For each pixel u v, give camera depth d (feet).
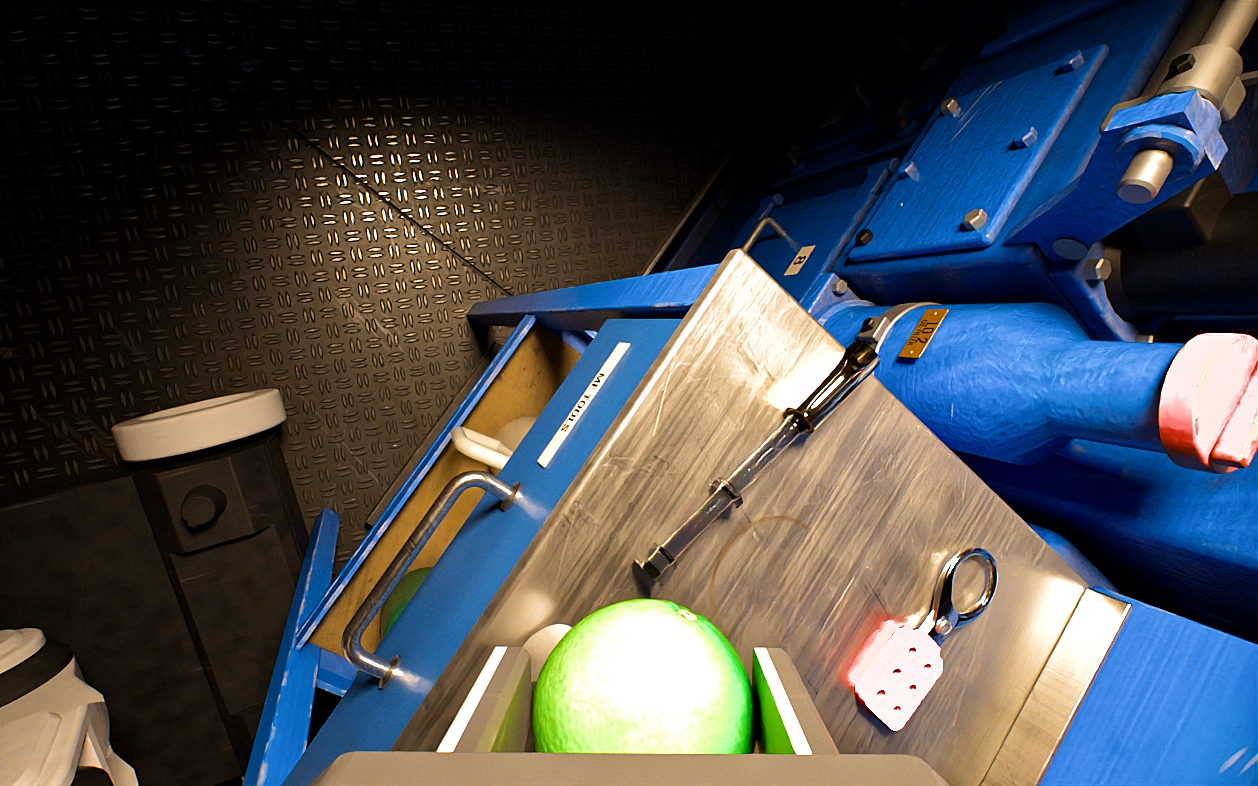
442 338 3.537
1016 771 1.383
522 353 2.188
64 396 2.895
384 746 1.002
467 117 3.450
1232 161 1.864
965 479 1.284
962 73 2.352
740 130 4.106
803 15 4.206
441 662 1.024
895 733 1.291
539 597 0.947
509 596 0.928
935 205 1.916
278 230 3.159
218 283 3.084
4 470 2.839
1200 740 1.380
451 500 1.163
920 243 1.862
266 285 3.167
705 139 4.031
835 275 2.178
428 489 2.116
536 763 0.315
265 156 3.099
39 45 2.714
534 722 0.492
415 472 2.085
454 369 3.583
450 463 2.135
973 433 1.581
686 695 0.455
